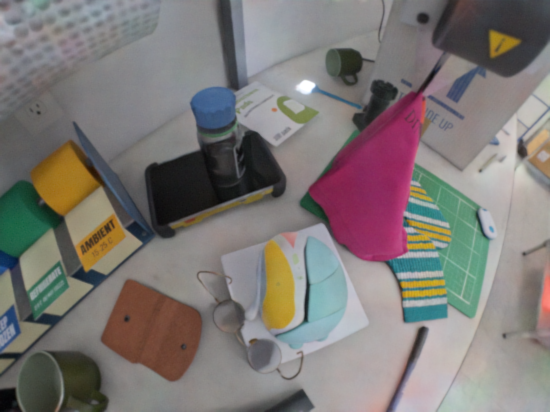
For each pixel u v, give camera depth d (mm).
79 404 164
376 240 284
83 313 276
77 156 268
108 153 428
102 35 135
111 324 259
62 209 272
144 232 340
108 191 306
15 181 290
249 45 516
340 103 520
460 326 265
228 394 236
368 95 491
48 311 235
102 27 127
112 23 131
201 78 488
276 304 195
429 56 122
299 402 201
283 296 193
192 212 327
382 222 264
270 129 431
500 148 471
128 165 423
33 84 121
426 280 299
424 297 288
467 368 879
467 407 771
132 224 349
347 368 251
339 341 270
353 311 253
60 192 259
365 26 816
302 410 196
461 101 334
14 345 205
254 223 358
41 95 254
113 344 245
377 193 249
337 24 687
